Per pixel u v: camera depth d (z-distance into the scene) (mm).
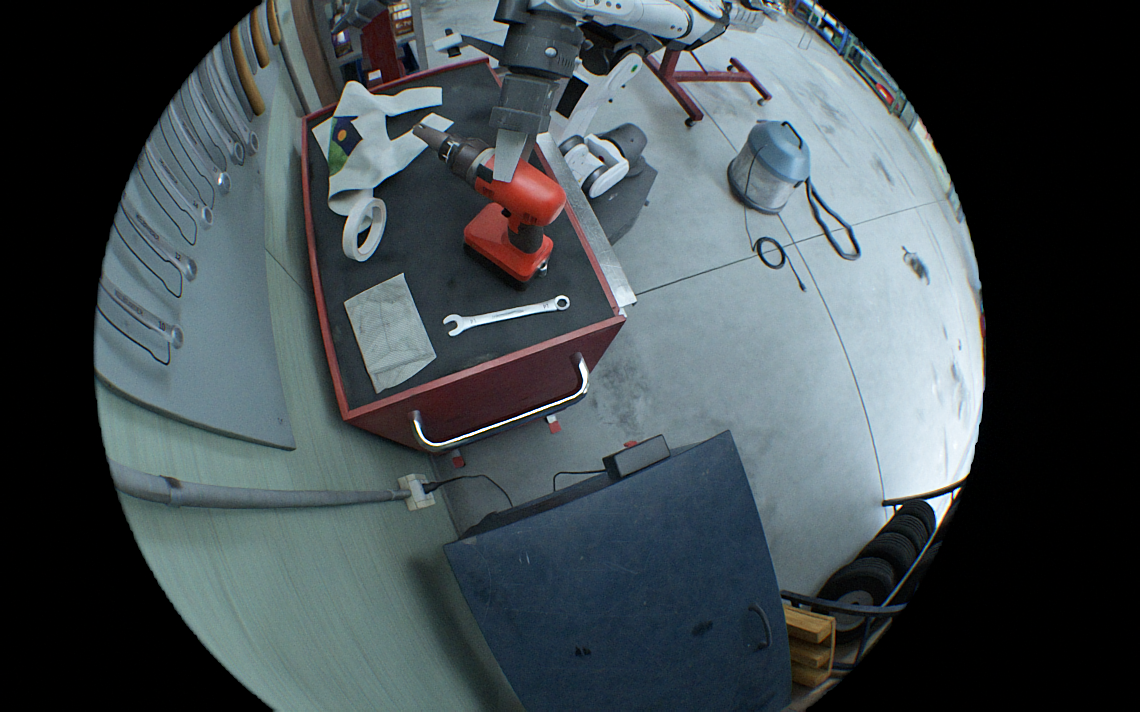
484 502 1531
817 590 1347
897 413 1703
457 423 975
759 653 597
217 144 362
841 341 1787
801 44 2698
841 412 1689
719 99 2172
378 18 859
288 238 675
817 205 2004
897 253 1996
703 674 588
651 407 1655
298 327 626
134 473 134
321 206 722
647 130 2034
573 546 657
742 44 2454
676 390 1678
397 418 723
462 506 1523
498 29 2254
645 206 1895
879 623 960
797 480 1598
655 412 1651
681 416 1651
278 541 338
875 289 1892
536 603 627
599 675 590
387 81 1128
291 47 782
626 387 1671
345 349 654
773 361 1733
